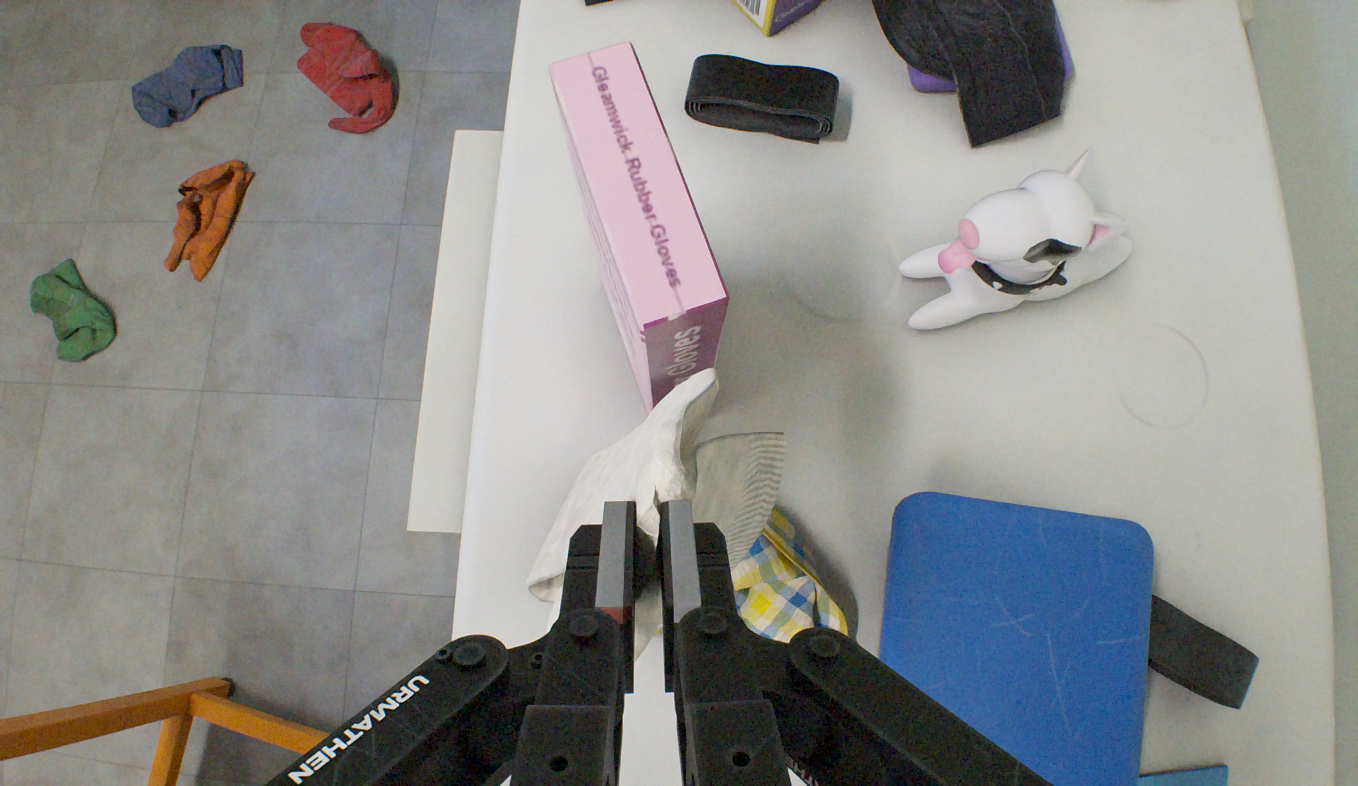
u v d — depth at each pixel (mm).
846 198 458
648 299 231
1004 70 449
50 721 778
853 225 455
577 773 96
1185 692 400
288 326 1317
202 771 1158
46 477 1252
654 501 162
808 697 120
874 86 475
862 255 451
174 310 1320
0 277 1329
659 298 231
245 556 1233
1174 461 428
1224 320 447
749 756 99
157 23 1451
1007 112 456
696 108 455
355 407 1289
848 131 468
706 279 233
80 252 1342
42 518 1236
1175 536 419
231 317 1319
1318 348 550
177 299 1324
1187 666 375
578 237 450
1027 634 342
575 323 439
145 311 1319
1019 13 448
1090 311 446
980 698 336
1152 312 447
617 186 239
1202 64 487
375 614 1218
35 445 1263
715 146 464
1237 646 375
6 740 703
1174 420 433
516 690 121
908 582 344
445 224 469
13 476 1250
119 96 1413
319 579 1228
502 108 1413
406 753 103
